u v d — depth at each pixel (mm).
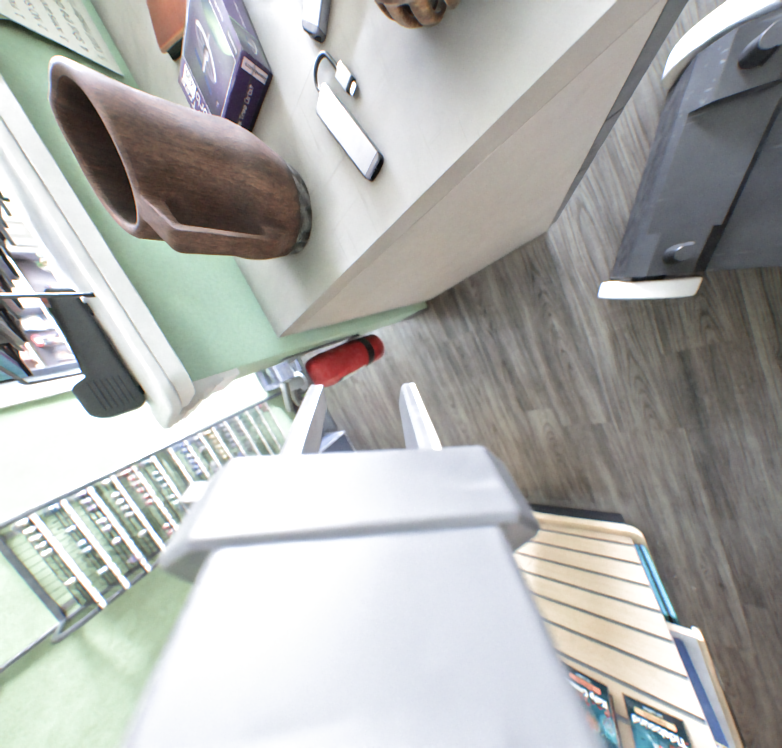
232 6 212
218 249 192
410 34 167
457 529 57
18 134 204
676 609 1029
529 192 330
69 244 207
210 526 52
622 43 146
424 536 55
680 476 839
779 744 1003
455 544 54
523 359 987
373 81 191
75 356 272
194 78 259
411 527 55
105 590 1170
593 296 784
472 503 60
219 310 385
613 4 119
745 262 507
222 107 251
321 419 124
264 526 53
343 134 212
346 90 198
